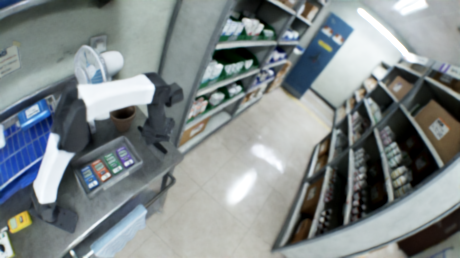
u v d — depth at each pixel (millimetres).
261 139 2433
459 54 1014
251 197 1771
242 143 2221
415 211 602
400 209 655
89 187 449
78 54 429
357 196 1060
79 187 441
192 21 826
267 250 1445
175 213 1339
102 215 435
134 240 1044
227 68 1273
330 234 975
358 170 1274
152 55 976
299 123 3221
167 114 1299
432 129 677
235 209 1606
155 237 1137
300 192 2010
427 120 758
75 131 255
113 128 647
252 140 2339
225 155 1981
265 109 2984
